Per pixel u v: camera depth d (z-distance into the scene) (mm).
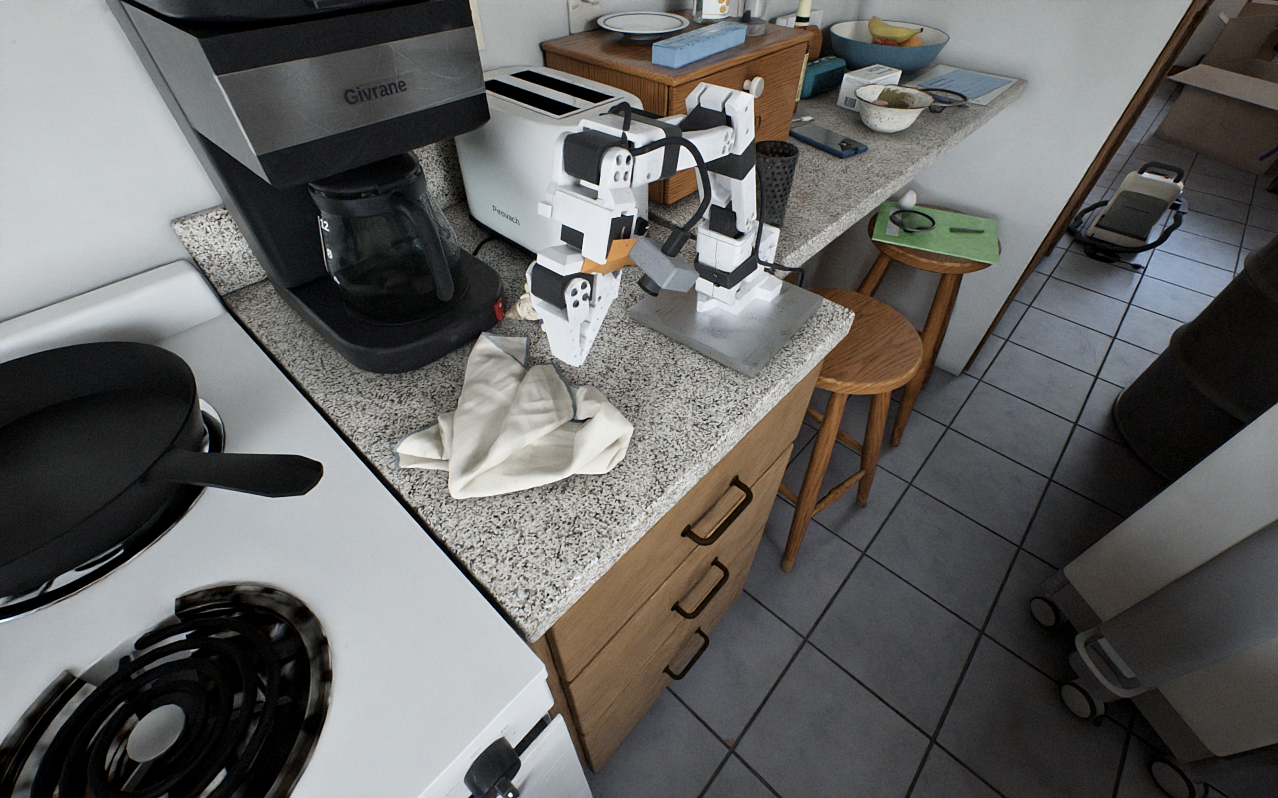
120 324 580
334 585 410
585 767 981
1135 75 1223
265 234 561
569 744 516
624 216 349
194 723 335
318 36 370
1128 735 1134
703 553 739
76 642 379
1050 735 1131
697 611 757
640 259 335
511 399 523
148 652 365
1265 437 749
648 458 498
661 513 487
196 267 652
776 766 1090
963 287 1732
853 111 1173
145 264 614
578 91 678
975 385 1881
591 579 438
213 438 509
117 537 415
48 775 318
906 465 1629
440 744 337
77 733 354
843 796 1056
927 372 1801
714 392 559
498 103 625
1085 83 1286
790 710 1161
